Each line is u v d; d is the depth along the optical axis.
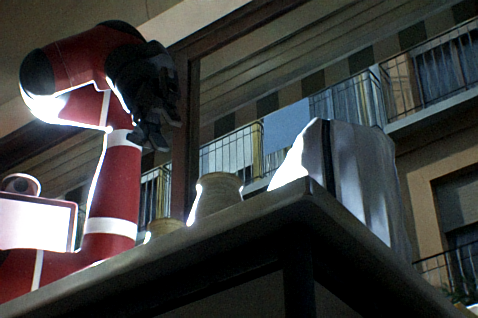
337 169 1.298
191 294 0.981
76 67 1.437
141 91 1.339
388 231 1.256
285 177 1.386
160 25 2.710
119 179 1.784
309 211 0.918
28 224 1.864
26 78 1.461
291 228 0.930
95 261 1.719
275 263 0.931
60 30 3.006
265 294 1.058
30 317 1.090
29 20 3.188
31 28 3.145
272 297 1.064
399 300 1.077
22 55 3.081
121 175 1.788
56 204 1.914
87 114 1.830
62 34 2.983
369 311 1.022
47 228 1.872
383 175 1.321
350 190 1.280
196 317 1.101
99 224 1.754
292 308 0.873
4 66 3.121
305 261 0.906
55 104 1.615
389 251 1.019
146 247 0.999
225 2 2.641
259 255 0.944
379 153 1.347
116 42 1.415
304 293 0.882
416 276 1.064
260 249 0.948
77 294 1.047
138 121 1.311
